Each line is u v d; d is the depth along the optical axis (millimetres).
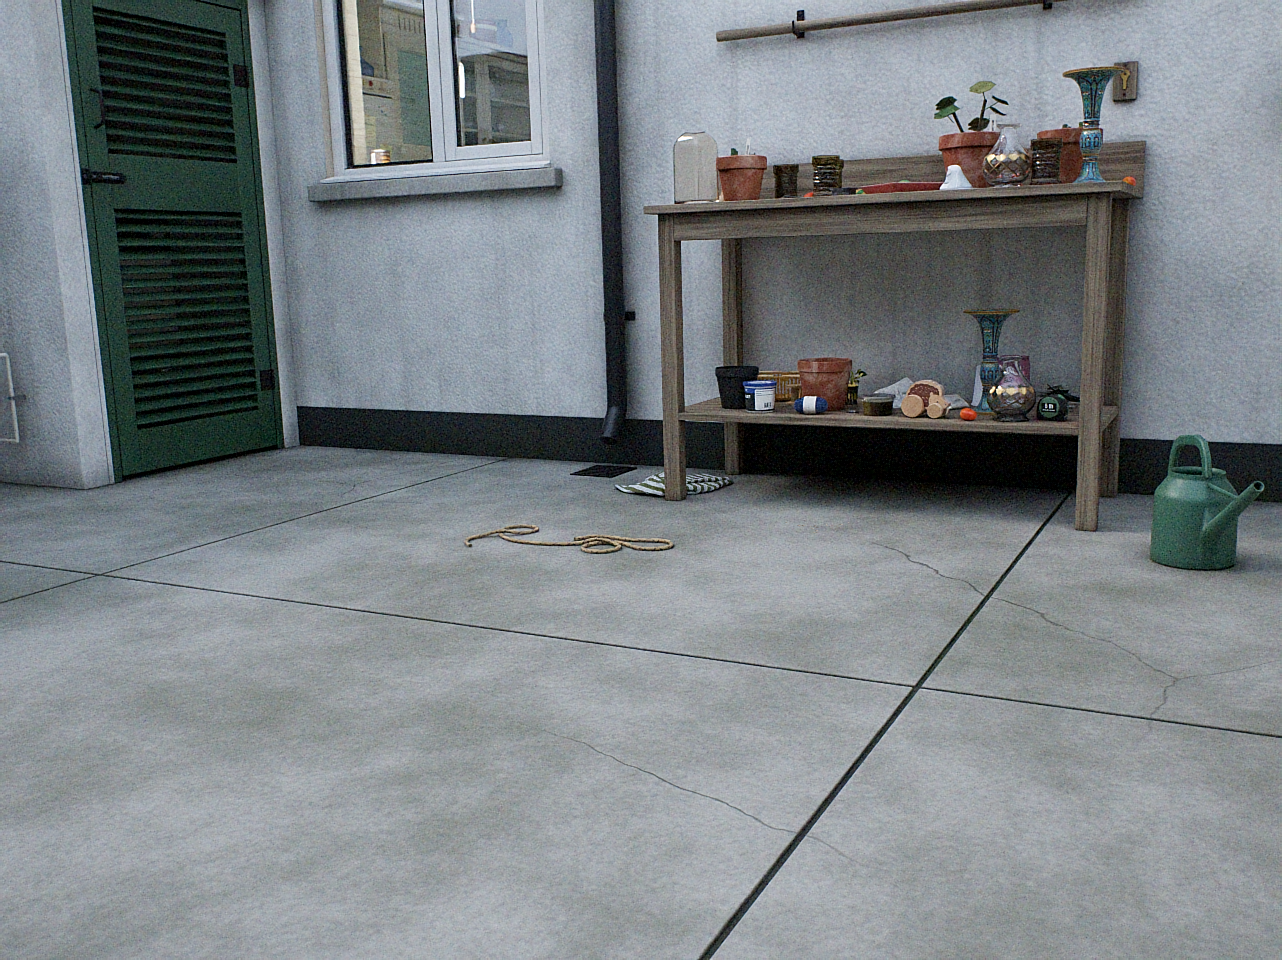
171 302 4650
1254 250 3174
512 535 3120
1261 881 1323
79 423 3929
